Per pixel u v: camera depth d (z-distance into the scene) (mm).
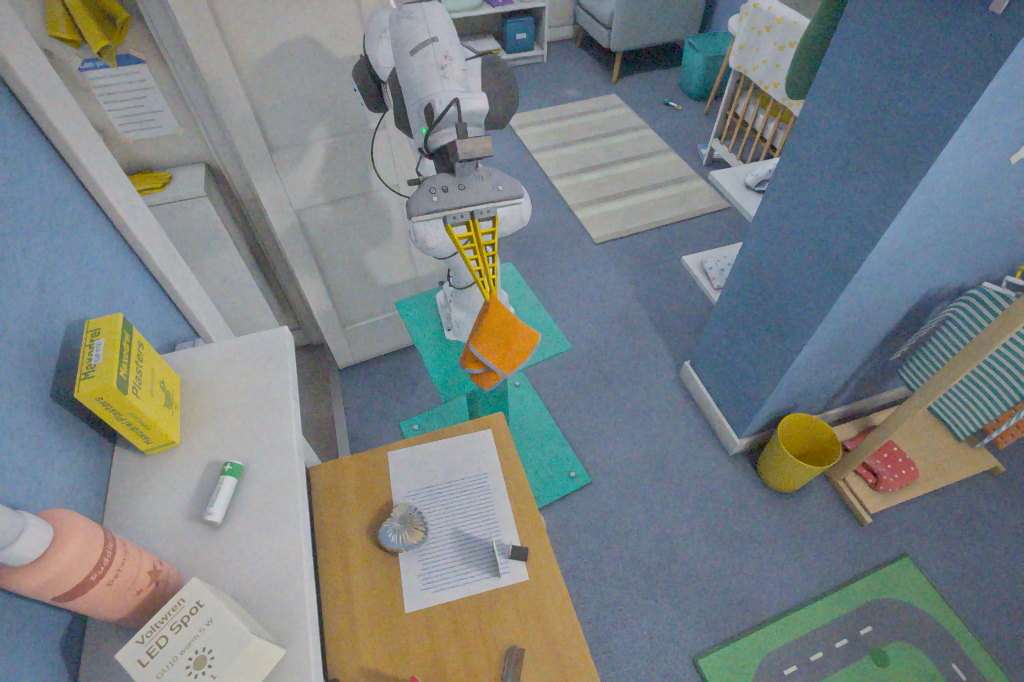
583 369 2109
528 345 707
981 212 1155
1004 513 1742
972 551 1667
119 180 553
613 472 1835
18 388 362
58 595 288
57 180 471
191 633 315
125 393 389
